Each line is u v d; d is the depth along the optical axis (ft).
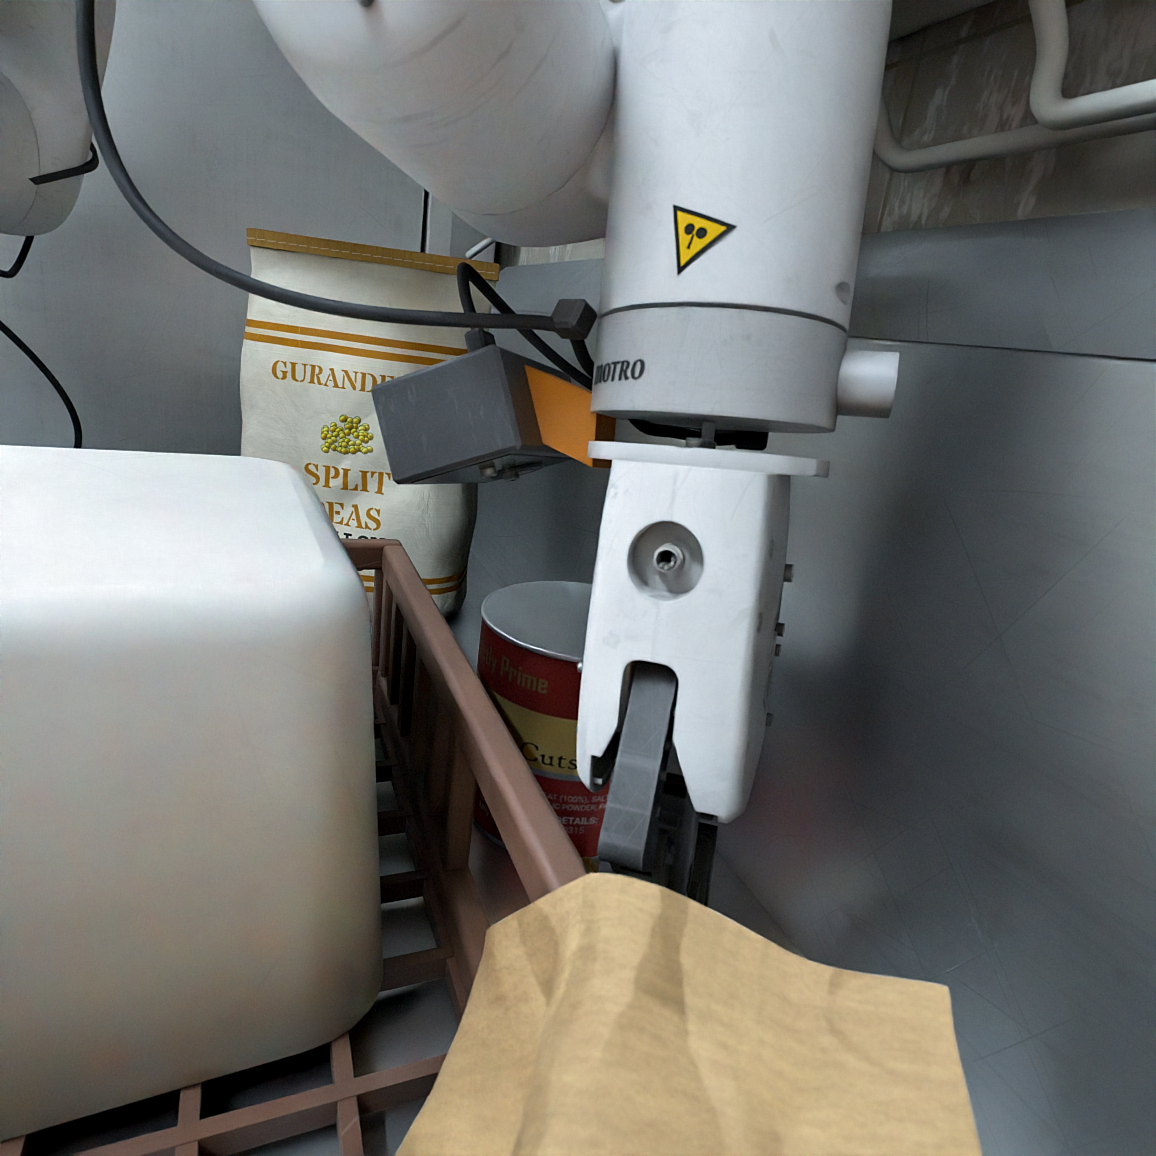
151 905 0.598
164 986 0.621
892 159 0.969
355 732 0.660
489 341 0.854
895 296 0.880
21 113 1.408
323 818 0.648
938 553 0.767
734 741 0.624
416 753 1.071
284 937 0.658
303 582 0.619
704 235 0.616
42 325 2.136
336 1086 0.677
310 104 2.203
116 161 0.660
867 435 0.856
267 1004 0.669
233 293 2.291
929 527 0.778
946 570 0.759
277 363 1.588
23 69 1.405
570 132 0.675
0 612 0.509
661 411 0.651
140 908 0.594
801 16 0.584
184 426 2.363
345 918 0.693
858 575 0.870
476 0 0.509
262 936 0.649
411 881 0.936
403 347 1.595
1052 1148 0.659
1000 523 0.703
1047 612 0.662
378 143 0.620
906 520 0.805
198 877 0.609
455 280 1.663
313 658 0.605
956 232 0.896
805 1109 0.404
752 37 0.587
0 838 0.535
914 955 0.797
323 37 0.532
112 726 0.548
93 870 0.570
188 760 0.579
